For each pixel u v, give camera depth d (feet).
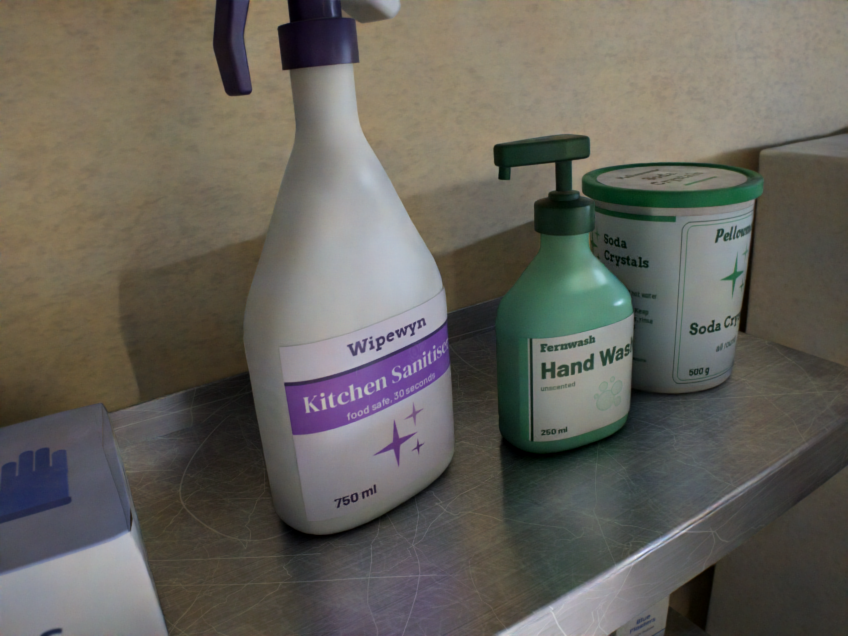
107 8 1.138
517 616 0.848
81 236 1.219
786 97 2.189
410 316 1.010
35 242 1.181
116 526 0.748
